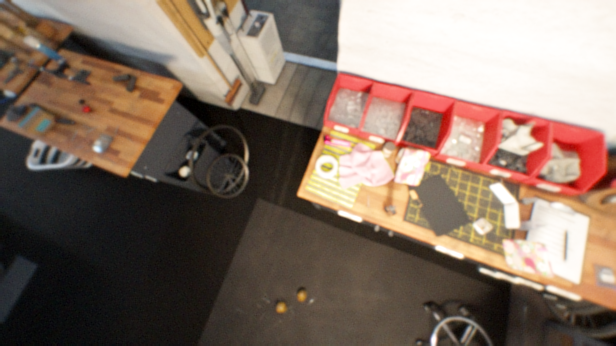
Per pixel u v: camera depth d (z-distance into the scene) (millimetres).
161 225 1971
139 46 1689
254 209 1919
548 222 906
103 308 1801
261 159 2067
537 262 748
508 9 549
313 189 1059
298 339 1581
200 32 1516
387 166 1056
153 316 1736
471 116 1034
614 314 1437
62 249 2002
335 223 1811
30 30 1576
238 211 1933
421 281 1611
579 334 1264
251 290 1717
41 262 1985
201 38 1539
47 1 1493
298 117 2168
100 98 1404
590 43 579
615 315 1434
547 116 925
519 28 597
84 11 1452
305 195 1059
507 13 561
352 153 1065
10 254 2044
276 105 2240
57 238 2042
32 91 1493
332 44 2398
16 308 1879
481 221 918
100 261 1928
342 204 1022
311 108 2184
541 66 691
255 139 2142
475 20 610
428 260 1652
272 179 1992
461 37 680
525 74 755
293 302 1659
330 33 2450
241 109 2272
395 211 898
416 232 953
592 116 846
